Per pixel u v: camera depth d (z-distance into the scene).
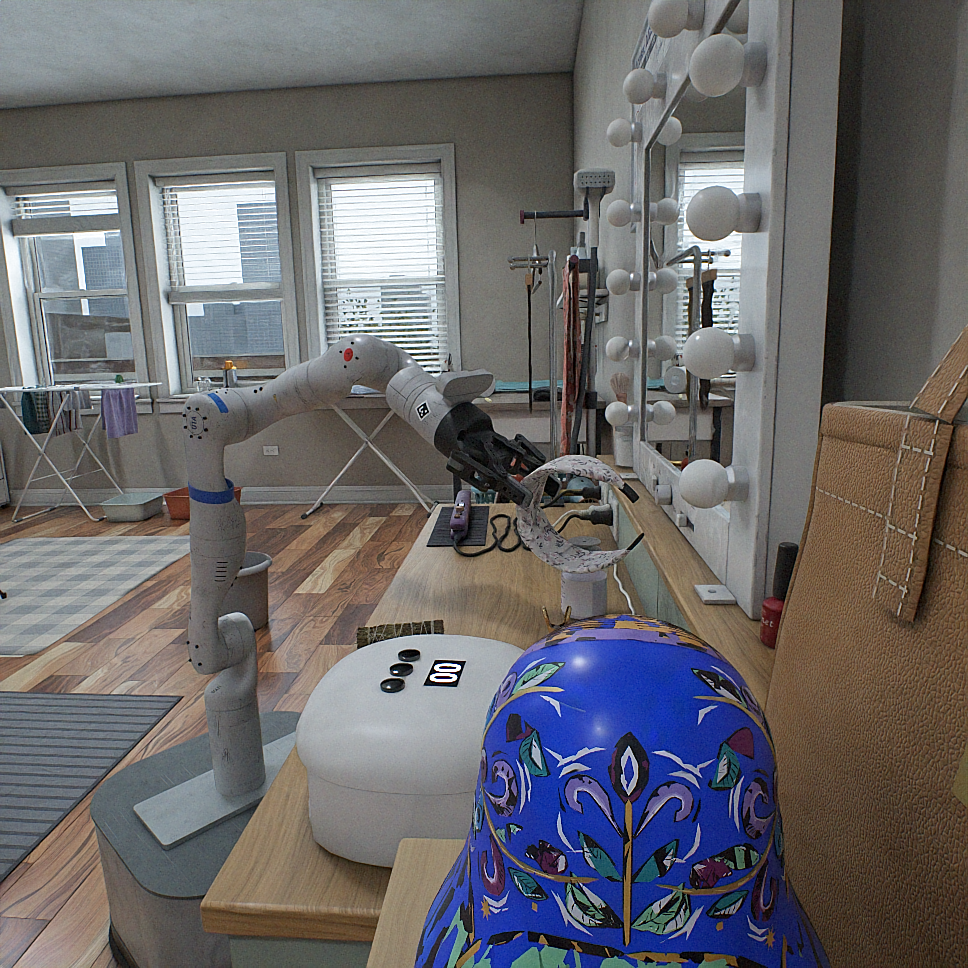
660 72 0.960
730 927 0.124
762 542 0.581
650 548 0.820
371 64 4.180
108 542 4.119
